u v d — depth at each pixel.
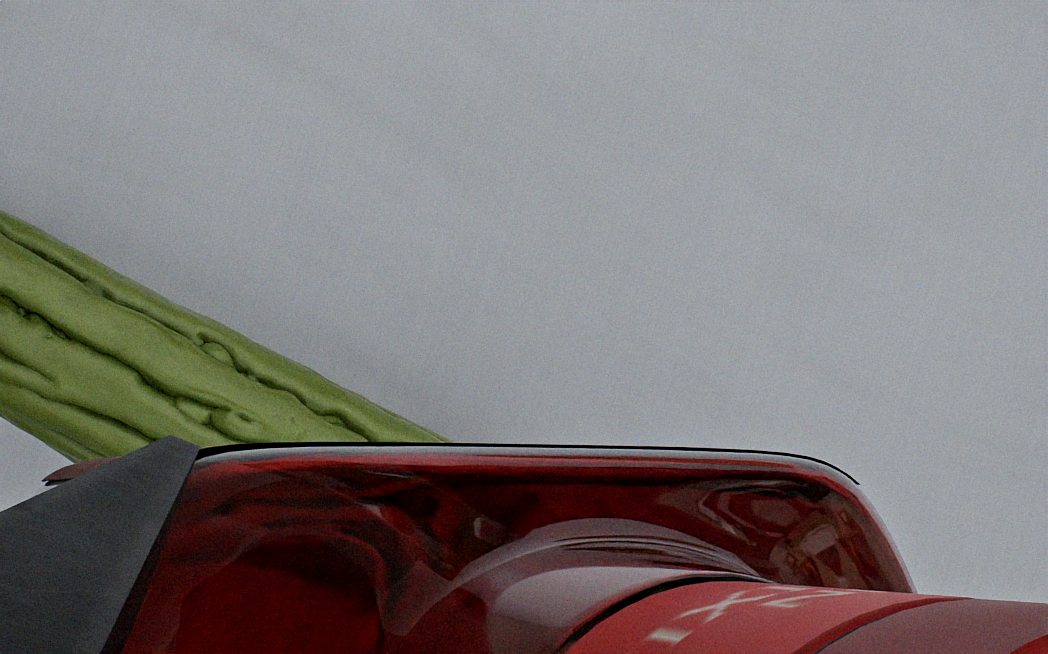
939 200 0.388
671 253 0.377
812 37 0.380
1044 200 0.393
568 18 0.369
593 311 0.374
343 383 0.365
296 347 0.362
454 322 0.368
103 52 0.350
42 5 0.347
